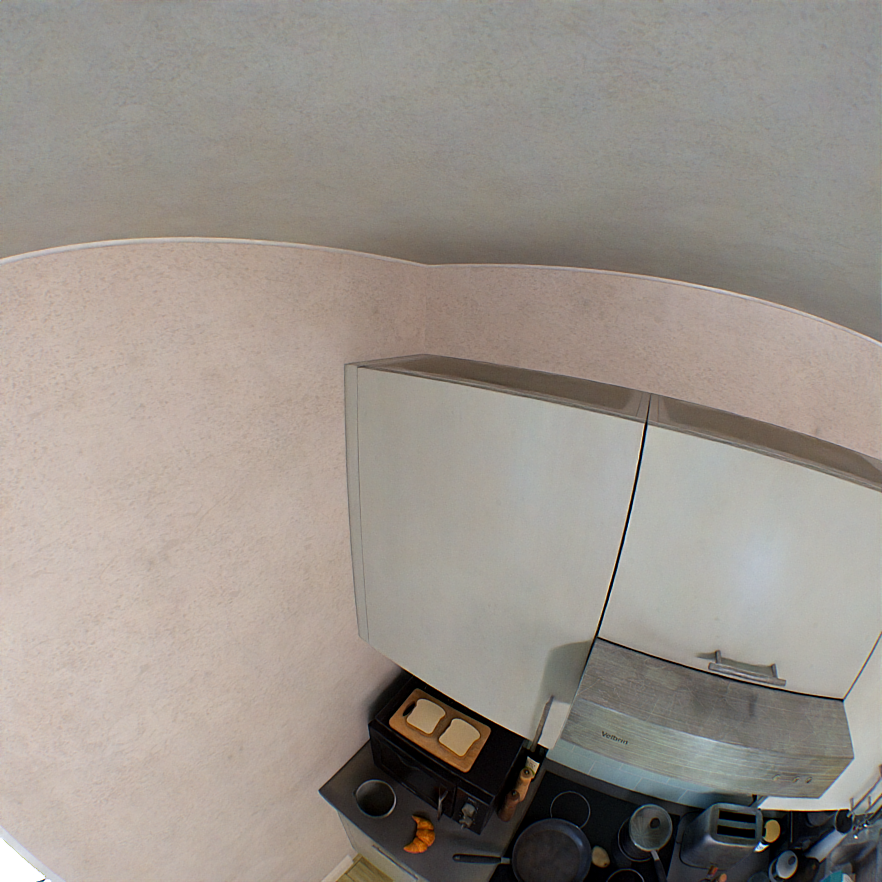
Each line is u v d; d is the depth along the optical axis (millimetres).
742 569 426
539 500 610
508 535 659
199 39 83
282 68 126
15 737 165
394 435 767
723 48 71
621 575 549
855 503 294
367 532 885
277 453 702
